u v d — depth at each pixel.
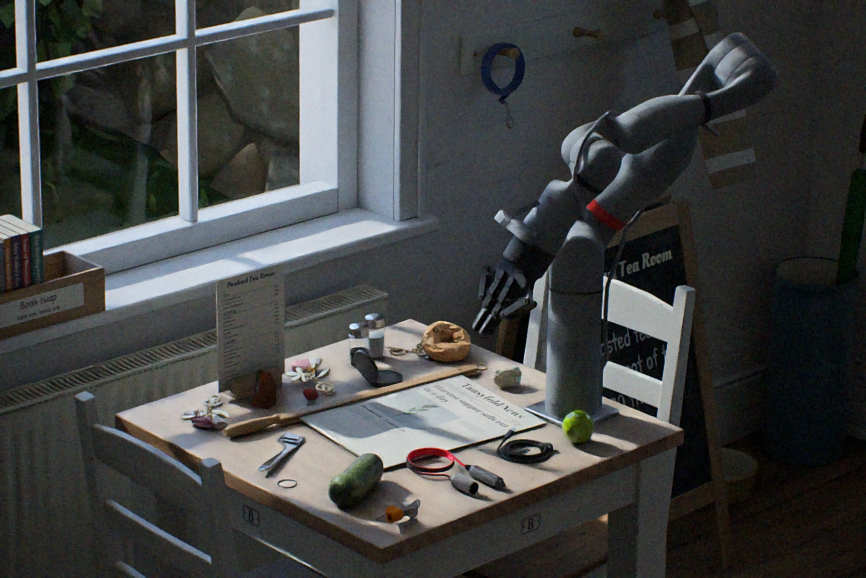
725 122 5.428
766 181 6.047
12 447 4.584
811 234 6.203
